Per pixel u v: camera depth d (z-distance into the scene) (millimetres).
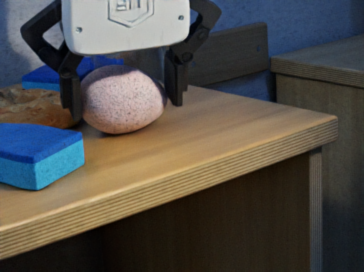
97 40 657
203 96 847
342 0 1342
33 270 991
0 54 944
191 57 709
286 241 799
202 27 709
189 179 641
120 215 600
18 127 666
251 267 845
